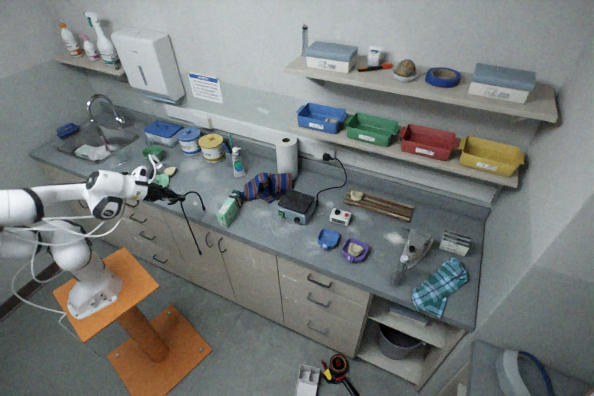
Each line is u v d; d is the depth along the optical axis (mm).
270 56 1489
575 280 834
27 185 2071
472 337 1183
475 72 1017
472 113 1259
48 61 1976
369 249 1421
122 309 1379
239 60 1578
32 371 1924
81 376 1899
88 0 1760
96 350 2005
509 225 1156
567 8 953
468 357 1278
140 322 1652
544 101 1010
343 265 1364
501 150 1215
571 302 885
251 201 1653
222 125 1884
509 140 1263
